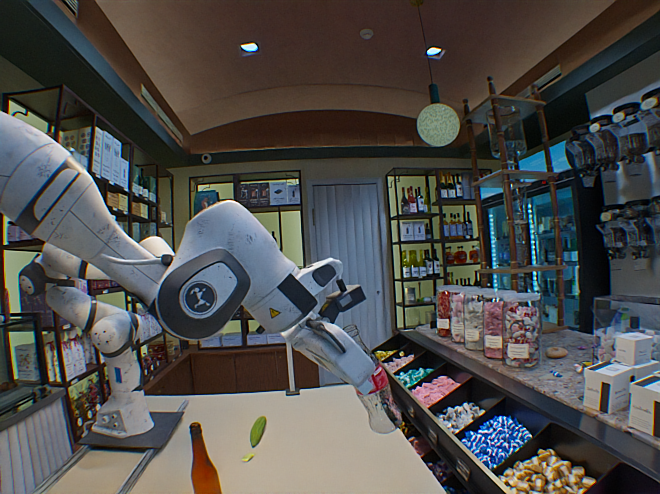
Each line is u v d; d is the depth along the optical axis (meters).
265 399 1.396
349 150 3.928
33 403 0.990
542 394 0.867
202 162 3.742
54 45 1.319
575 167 2.209
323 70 3.314
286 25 2.492
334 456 0.919
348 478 0.802
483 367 1.188
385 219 4.002
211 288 0.385
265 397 1.420
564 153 2.236
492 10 2.178
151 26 2.022
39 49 1.324
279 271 0.441
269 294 0.431
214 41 2.479
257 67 3.065
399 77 3.449
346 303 0.489
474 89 3.414
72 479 0.719
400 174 3.670
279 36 2.632
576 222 2.237
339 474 0.824
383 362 1.761
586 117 2.621
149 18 1.936
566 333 1.462
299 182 3.545
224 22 2.276
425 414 1.106
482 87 3.332
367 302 3.972
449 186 3.792
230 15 2.213
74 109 1.607
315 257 3.894
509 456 0.712
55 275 0.951
